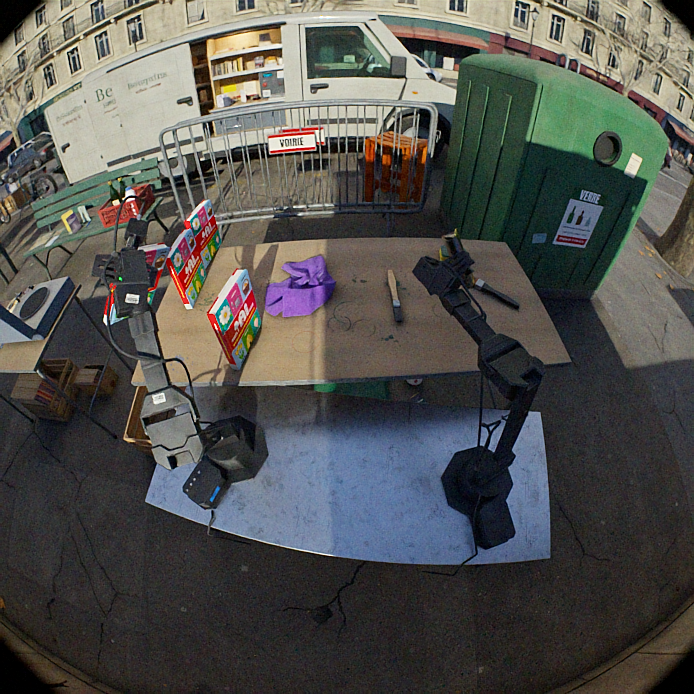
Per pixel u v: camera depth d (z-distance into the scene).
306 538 0.714
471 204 1.988
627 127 1.001
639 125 0.967
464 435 0.890
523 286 1.017
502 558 0.655
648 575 0.846
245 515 0.744
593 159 1.207
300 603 0.998
